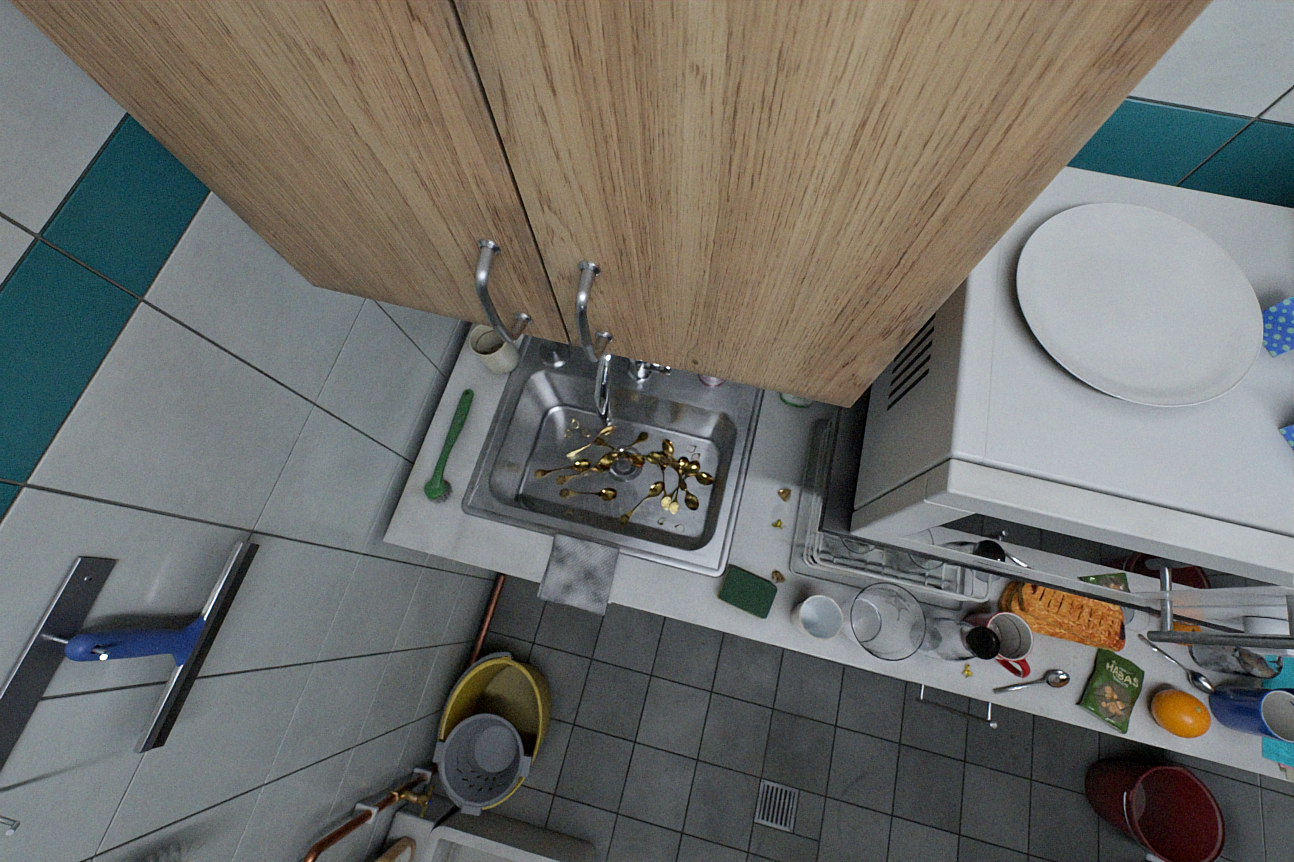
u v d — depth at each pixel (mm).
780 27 264
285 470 831
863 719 1791
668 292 504
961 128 289
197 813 824
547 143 370
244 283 688
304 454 863
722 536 1106
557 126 355
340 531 1000
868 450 692
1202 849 1513
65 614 569
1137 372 470
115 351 562
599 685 1827
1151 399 451
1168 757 1736
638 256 464
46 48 456
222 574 714
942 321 549
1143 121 541
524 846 1540
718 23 269
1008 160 299
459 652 1756
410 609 1348
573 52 303
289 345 781
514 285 563
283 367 780
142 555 642
